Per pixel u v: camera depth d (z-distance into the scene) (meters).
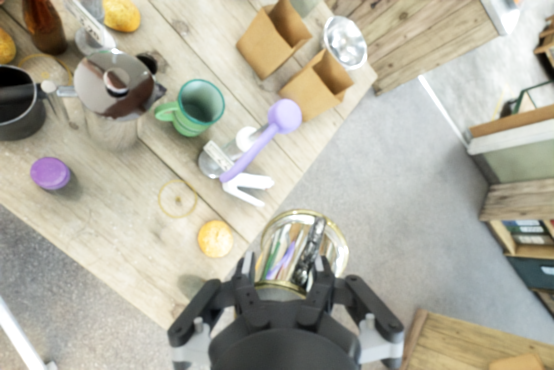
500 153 2.681
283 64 0.754
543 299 3.107
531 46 3.992
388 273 2.121
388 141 2.314
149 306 0.559
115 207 0.554
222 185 0.661
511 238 2.836
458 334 1.906
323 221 0.249
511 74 3.571
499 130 2.728
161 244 0.584
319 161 1.955
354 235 2.014
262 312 0.169
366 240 2.061
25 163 0.498
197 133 0.607
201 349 0.164
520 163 2.638
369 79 0.947
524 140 2.460
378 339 0.164
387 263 2.130
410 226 2.304
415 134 2.494
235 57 0.722
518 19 3.903
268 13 0.667
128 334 1.306
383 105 2.345
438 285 2.372
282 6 0.651
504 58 3.538
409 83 2.552
